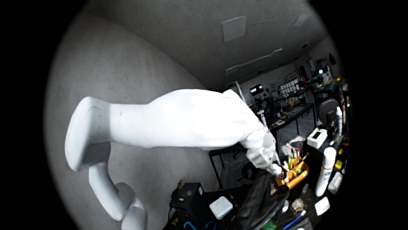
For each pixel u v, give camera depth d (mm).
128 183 330
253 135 166
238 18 887
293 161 278
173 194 491
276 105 977
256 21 925
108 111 113
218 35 1333
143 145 132
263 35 1356
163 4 487
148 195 402
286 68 4754
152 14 558
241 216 116
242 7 654
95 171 110
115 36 396
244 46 1851
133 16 442
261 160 162
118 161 334
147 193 404
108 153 166
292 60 3628
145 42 857
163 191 518
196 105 102
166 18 706
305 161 210
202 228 262
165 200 488
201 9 709
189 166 945
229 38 1434
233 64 2868
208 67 2565
